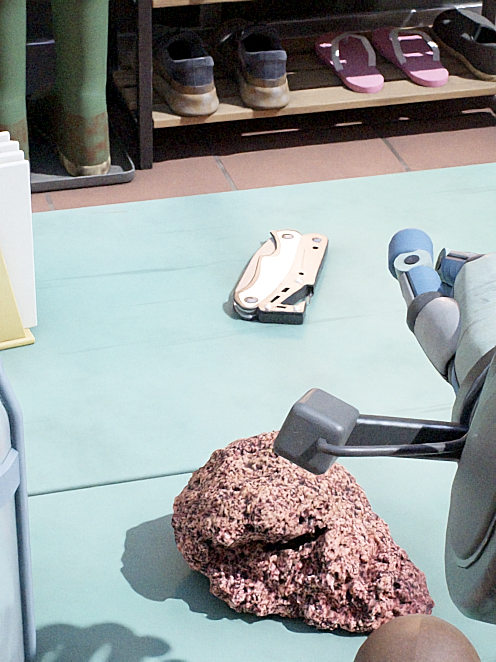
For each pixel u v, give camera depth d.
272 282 1.096
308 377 1.020
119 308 1.084
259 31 2.916
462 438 0.523
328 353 1.043
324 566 0.822
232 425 0.976
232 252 1.147
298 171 2.895
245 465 0.837
